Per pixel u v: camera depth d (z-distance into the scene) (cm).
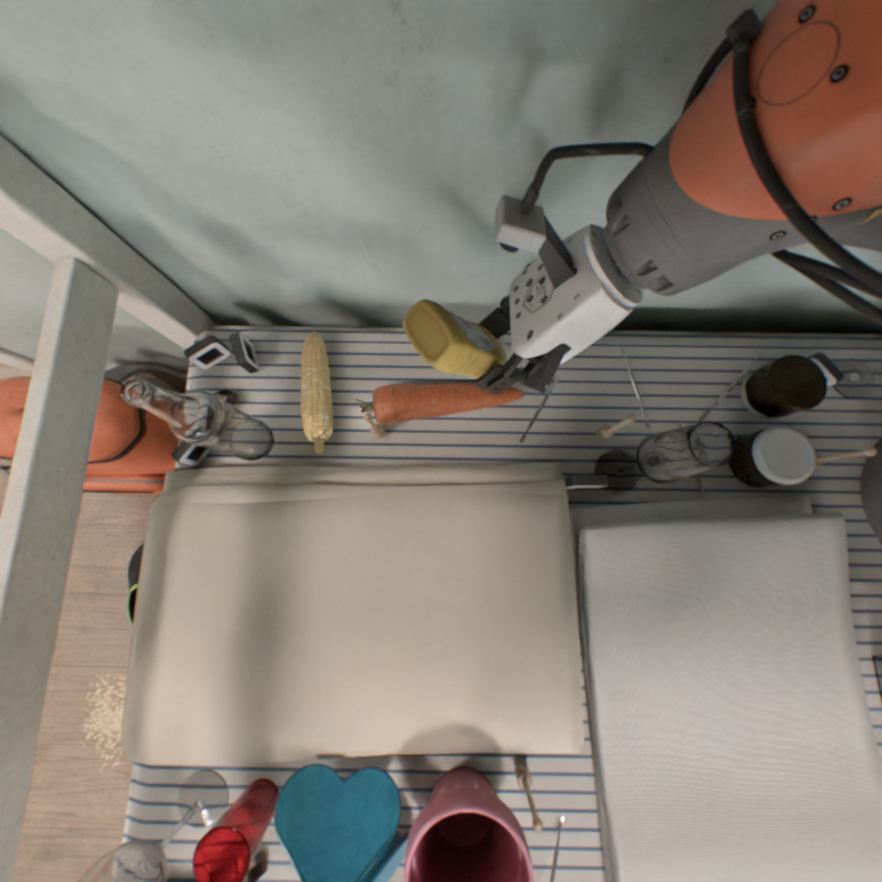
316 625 56.4
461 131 41.6
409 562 57.8
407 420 64.0
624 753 55.0
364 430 66.7
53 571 49.7
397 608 56.7
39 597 48.0
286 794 49.2
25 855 98.8
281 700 54.6
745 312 76.1
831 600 57.4
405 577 57.5
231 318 81.3
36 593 47.6
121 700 105.3
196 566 58.2
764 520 57.8
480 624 56.3
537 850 55.5
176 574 58.0
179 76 36.8
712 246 27.1
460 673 55.2
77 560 111.9
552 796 56.7
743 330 83.2
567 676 55.3
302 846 46.3
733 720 55.4
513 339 39.0
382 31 33.2
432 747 54.4
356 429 66.7
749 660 56.7
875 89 19.1
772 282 66.6
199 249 60.5
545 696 54.9
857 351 69.2
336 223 54.8
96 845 99.2
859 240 29.2
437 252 60.4
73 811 100.5
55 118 40.8
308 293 71.9
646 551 57.5
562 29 32.8
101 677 106.3
